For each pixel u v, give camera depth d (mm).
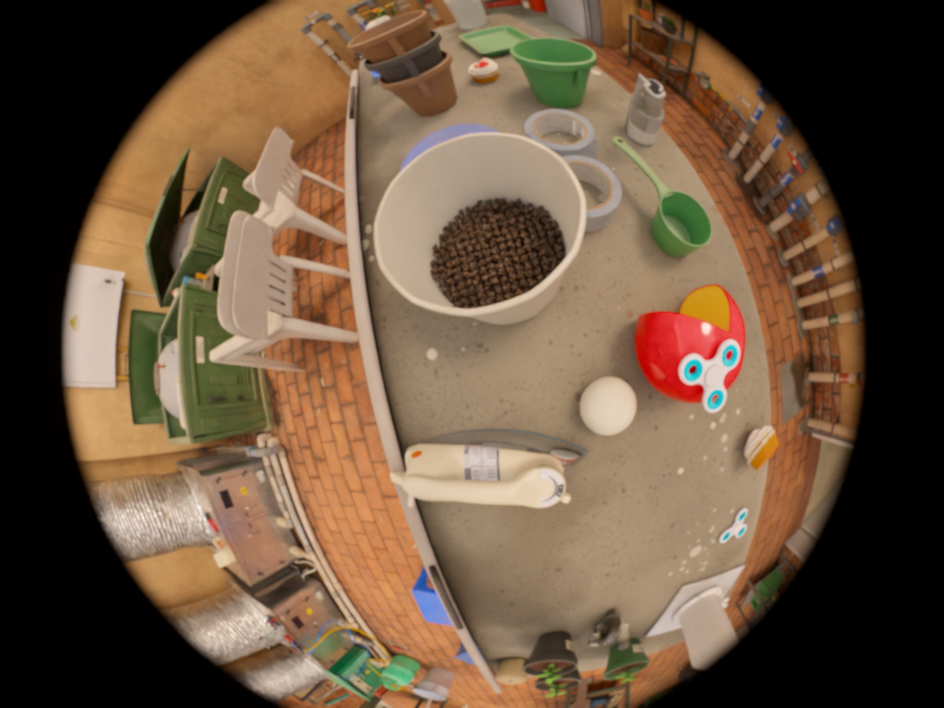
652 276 306
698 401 211
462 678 1089
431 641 1198
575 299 339
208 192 1126
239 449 1696
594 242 332
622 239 319
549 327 348
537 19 1125
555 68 230
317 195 1593
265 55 564
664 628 211
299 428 1519
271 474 1490
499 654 325
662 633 214
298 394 1527
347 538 1398
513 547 344
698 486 264
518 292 298
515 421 355
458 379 381
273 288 893
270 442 1537
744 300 251
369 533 1345
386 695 1365
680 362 204
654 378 248
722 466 252
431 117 421
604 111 318
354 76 443
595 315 330
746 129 425
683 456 279
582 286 336
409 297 223
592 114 326
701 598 192
